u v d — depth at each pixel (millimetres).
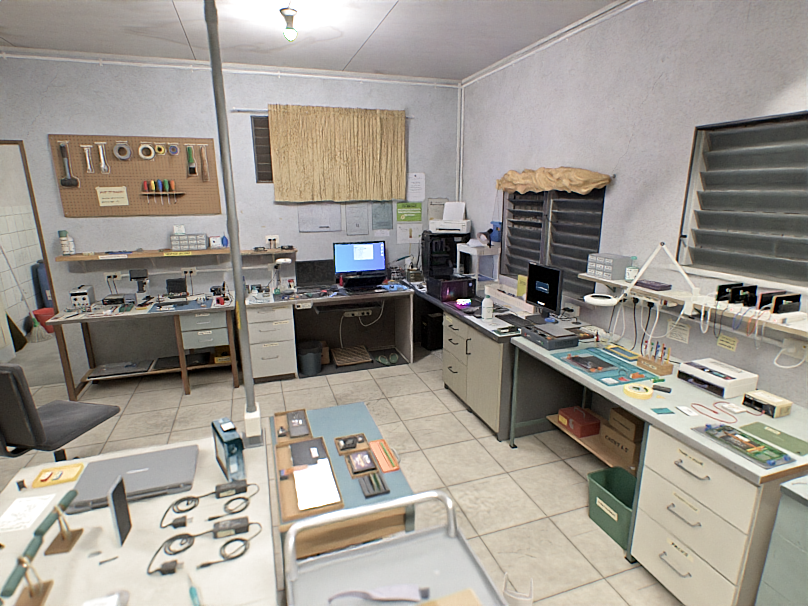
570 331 2845
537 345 2639
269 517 1283
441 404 3556
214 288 3994
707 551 1639
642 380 2143
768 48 1884
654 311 2542
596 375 2203
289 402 3610
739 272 2158
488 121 4063
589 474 2286
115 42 3228
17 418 2098
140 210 3816
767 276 2057
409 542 1135
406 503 1161
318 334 4522
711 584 1636
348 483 1350
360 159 4265
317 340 4534
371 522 1280
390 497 1287
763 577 1445
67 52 3415
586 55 2861
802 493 1320
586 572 1992
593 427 2748
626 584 1930
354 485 1341
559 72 3114
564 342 2554
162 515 1294
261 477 1462
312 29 2999
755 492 1457
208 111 3821
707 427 1677
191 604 1015
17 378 2049
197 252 3847
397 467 1408
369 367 4297
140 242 3891
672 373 2213
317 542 1238
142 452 1608
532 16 2803
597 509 2246
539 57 3304
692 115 2226
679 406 1892
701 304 2076
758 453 1528
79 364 3965
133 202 3786
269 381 4010
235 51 3459
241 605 1012
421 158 4511
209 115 3830
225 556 1144
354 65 3876
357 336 4663
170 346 4173
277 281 4345
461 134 4538
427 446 2977
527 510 2378
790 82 1820
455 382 3543
